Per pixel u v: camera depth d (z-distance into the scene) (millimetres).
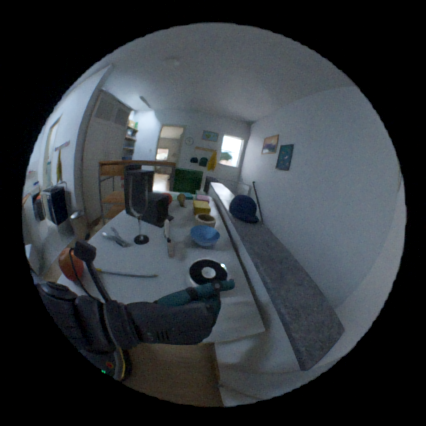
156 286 224
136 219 462
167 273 269
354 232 499
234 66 685
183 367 262
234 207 606
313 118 828
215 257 370
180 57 481
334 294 514
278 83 792
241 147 3256
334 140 634
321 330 81
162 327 75
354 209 518
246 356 176
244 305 221
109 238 297
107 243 280
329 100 414
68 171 642
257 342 179
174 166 1284
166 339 72
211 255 375
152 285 222
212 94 1623
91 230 1114
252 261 318
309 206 1107
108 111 830
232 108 2139
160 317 82
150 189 477
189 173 1791
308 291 195
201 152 3150
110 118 969
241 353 205
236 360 200
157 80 993
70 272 95
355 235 483
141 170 430
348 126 363
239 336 146
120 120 1254
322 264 794
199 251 381
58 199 547
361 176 404
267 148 2066
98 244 257
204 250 391
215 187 1243
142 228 416
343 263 549
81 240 68
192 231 435
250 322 178
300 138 1174
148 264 275
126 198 444
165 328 76
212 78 1065
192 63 657
